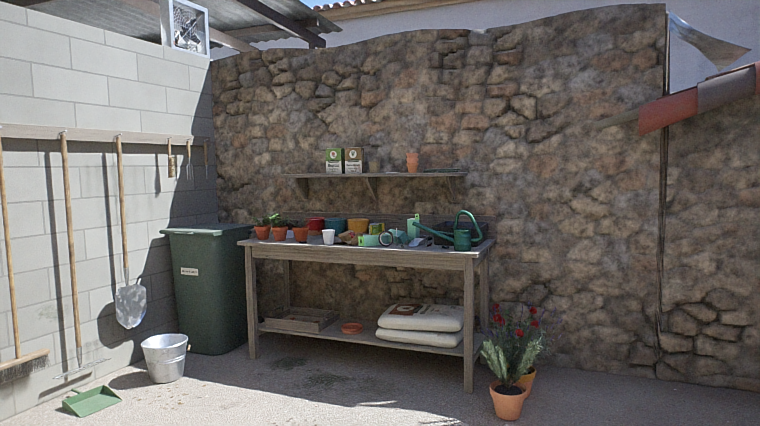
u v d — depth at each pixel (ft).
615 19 10.081
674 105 9.401
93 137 10.513
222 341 12.205
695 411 9.073
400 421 8.903
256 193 13.800
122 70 11.340
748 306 9.677
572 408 9.267
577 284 10.837
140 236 11.892
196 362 11.795
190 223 13.375
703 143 9.691
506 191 11.209
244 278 12.805
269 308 14.009
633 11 9.940
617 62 10.094
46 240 9.832
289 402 9.705
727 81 9.064
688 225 9.930
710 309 9.983
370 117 12.356
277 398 9.876
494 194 11.348
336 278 13.067
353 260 10.653
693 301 10.021
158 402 9.796
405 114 11.925
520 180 11.073
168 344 11.289
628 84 10.109
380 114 12.158
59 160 10.039
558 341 11.093
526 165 11.021
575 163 10.592
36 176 9.628
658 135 10.017
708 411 9.066
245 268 11.712
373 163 11.851
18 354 9.078
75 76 10.312
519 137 11.035
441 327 10.374
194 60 13.383
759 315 9.619
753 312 9.653
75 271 10.076
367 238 10.567
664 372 10.351
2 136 8.887
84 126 10.518
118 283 11.362
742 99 9.383
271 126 13.387
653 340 10.371
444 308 11.024
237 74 13.699
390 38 11.874
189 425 8.895
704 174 9.721
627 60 10.036
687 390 9.912
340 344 12.826
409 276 12.388
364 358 11.861
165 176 12.554
